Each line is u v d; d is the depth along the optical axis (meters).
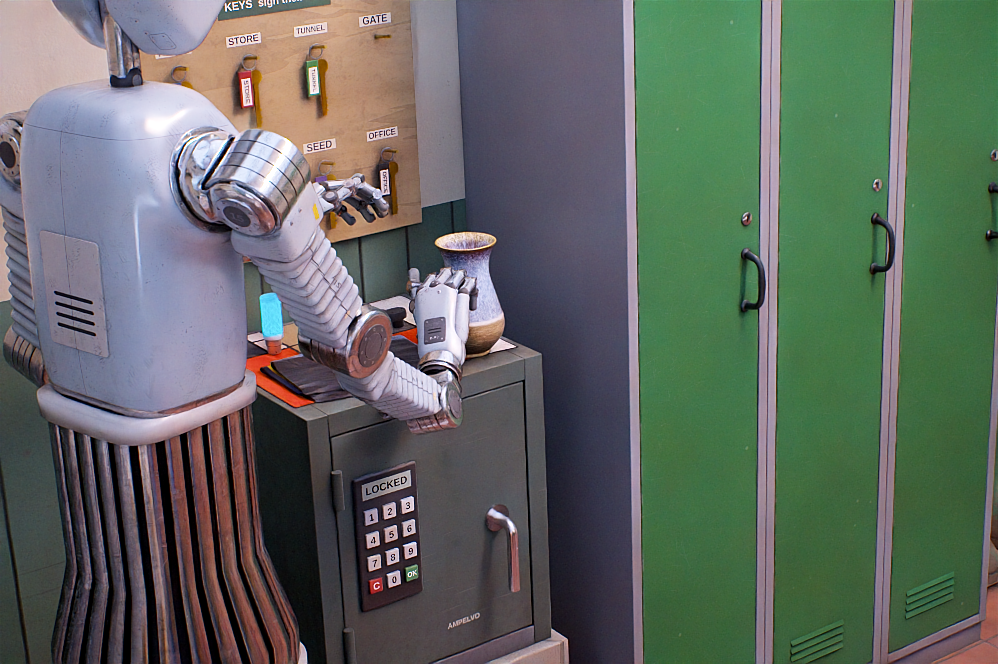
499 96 2.992
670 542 3.021
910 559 3.407
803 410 3.127
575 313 2.953
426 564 2.781
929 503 3.397
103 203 2.028
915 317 3.236
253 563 2.272
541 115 2.905
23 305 2.367
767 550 3.167
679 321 2.902
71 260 2.089
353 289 2.209
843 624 3.342
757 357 3.028
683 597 3.073
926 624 3.488
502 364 2.767
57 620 2.293
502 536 2.856
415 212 3.077
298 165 2.018
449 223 3.150
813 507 3.208
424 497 2.745
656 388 2.911
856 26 2.961
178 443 2.137
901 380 3.258
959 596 3.527
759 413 3.065
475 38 3.011
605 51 2.730
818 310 3.084
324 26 2.882
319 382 2.681
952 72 3.125
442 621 2.830
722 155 2.863
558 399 3.052
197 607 2.203
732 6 2.795
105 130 2.012
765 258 2.978
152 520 2.145
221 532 2.218
